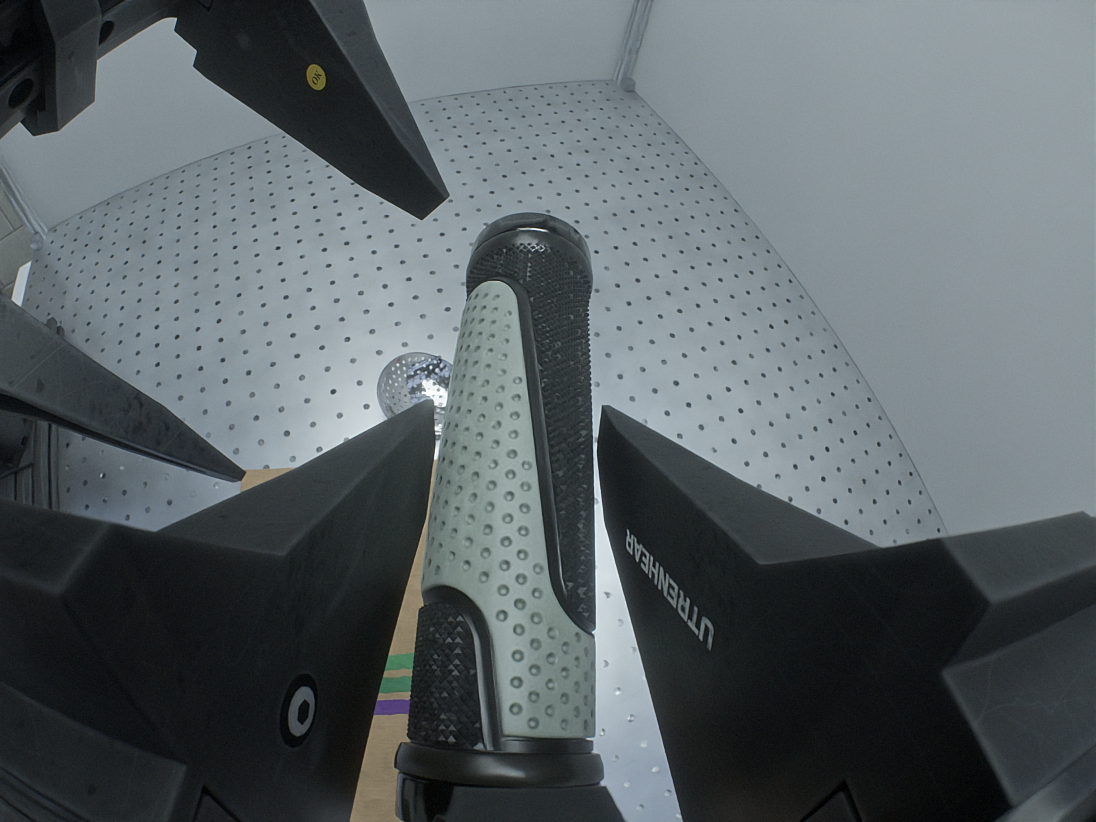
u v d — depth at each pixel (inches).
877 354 20.64
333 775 1.97
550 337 4.18
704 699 2.15
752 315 22.24
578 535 3.40
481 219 22.35
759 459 19.07
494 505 3.28
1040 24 7.71
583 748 2.67
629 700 14.66
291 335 18.59
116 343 17.07
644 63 27.67
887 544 18.24
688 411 19.52
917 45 12.69
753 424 19.71
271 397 17.28
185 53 16.64
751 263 23.79
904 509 19.08
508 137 25.43
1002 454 15.46
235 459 16.07
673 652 2.50
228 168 22.19
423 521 3.46
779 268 24.02
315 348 18.39
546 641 2.84
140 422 2.13
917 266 17.16
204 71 3.63
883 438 20.51
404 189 3.87
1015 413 14.53
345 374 18.12
